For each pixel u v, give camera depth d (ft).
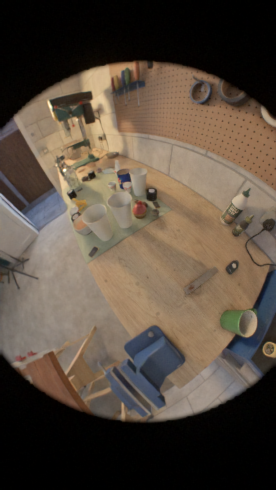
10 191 4.683
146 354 0.633
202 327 0.859
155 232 1.458
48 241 5.020
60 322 3.063
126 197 1.273
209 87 0.454
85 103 1.478
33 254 4.632
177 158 1.724
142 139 2.011
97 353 2.582
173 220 1.551
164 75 0.595
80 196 1.986
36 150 2.681
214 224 1.499
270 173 0.651
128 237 1.436
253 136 0.567
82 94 1.212
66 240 4.984
